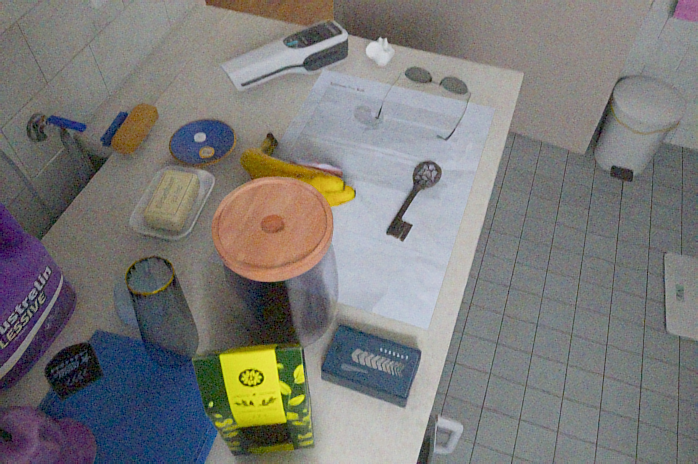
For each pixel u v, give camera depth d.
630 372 1.627
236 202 0.598
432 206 0.822
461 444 1.509
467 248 0.780
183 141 0.890
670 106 1.862
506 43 1.936
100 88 0.940
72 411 0.644
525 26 1.862
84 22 0.866
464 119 0.930
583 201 2.003
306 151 0.887
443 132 0.912
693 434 1.522
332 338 0.700
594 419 1.547
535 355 1.660
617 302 1.763
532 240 1.903
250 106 0.951
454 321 0.715
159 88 0.978
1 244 0.632
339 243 0.783
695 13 1.703
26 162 0.833
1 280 0.586
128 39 0.973
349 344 0.671
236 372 0.480
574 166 2.102
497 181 2.058
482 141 0.900
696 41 1.855
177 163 0.874
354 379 0.646
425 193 0.836
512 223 1.945
